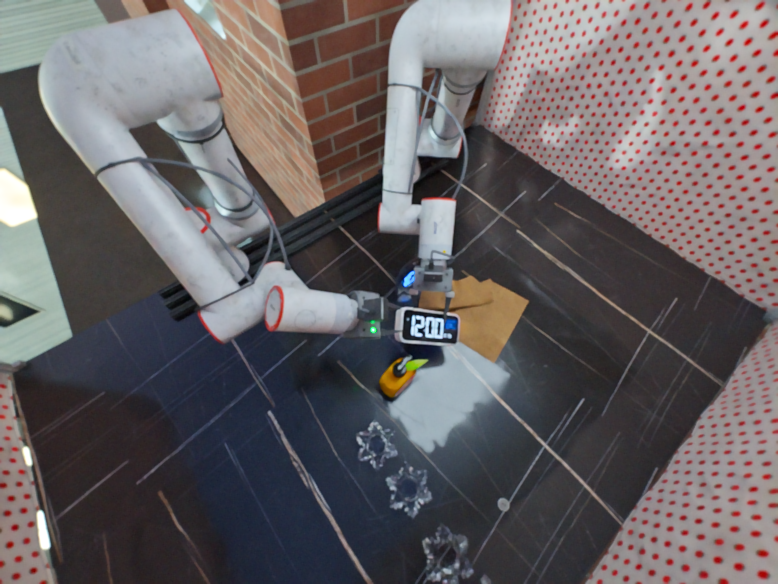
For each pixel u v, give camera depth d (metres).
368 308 0.532
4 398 0.792
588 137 1.081
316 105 1.013
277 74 1.012
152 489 0.716
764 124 0.759
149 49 0.430
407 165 0.727
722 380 0.853
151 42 0.430
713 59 0.767
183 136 0.542
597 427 0.791
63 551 0.663
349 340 0.896
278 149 1.510
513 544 0.675
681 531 0.577
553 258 1.045
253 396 0.818
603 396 0.828
